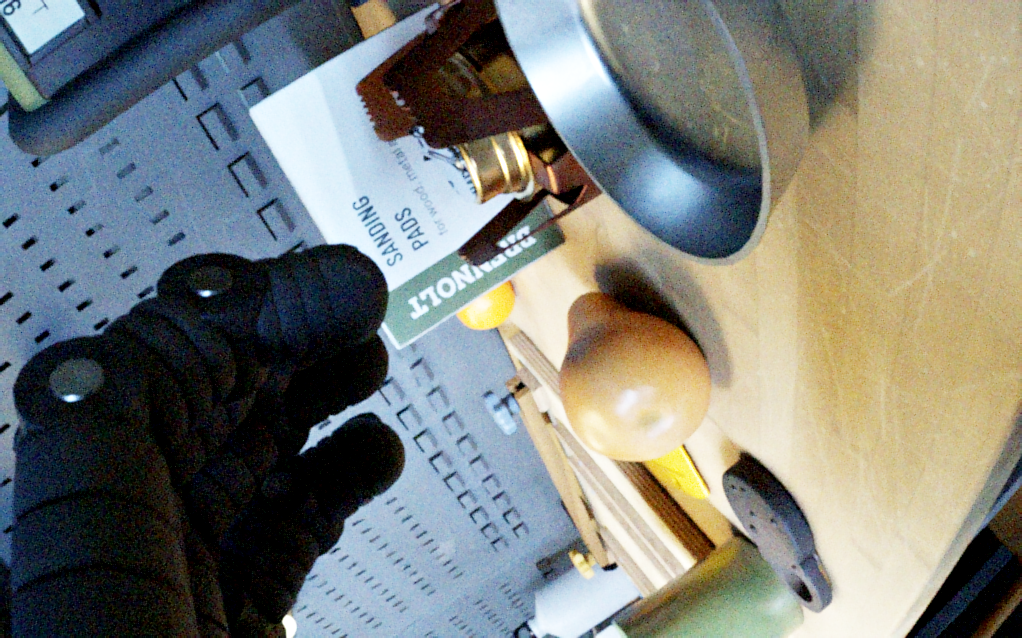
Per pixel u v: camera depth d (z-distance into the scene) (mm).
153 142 536
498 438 964
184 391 101
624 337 315
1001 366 152
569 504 819
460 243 406
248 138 576
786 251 221
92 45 237
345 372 173
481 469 976
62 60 233
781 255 225
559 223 418
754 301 261
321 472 182
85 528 72
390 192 388
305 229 653
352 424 192
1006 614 877
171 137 541
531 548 1182
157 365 98
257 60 541
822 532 317
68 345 95
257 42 532
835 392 240
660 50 195
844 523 289
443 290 410
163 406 97
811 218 199
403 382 822
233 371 110
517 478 1040
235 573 163
